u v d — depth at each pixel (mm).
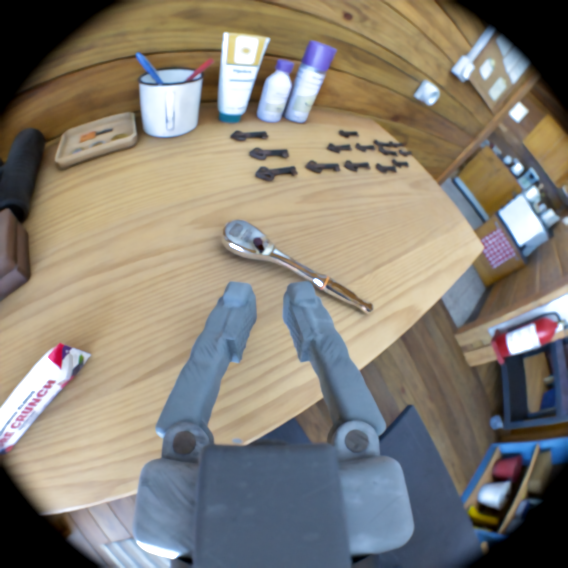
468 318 1605
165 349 155
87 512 445
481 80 421
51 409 102
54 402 106
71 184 180
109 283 159
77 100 168
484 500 775
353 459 66
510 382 1249
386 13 208
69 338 130
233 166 256
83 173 190
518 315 983
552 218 1440
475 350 1326
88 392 121
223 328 117
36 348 114
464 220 419
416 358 1279
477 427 1202
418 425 225
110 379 132
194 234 202
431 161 938
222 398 154
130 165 214
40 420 94
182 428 72
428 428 1099
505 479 817
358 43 279
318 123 381
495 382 1451
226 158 259
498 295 1488
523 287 1183
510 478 770
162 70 201
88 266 158
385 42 282
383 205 314
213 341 110
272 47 251
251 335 180
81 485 86
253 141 291
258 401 160
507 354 970
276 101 293
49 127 168
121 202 192
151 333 156
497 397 1392
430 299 263
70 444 98
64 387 114
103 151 201
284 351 183
